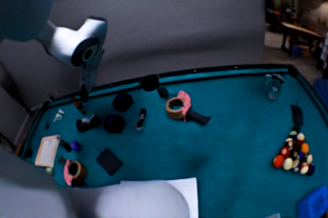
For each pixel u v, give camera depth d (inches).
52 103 41.68
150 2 51.12
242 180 15.38
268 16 142.55
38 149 28.77
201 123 23.18
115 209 4.34
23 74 77.48
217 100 27.43
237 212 12.07
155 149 23.25
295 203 7.86
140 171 20.87
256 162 16.39
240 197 13.60
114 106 33.42
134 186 5.71
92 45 12.39
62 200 2.29
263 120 20.95
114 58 74.66
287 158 12.79
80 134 29.45
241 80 29.77
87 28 11.70
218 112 25.35
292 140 13.90
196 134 23.41
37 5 3.31
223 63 73.34
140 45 68.92
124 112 31.17
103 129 29.00
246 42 60.64
